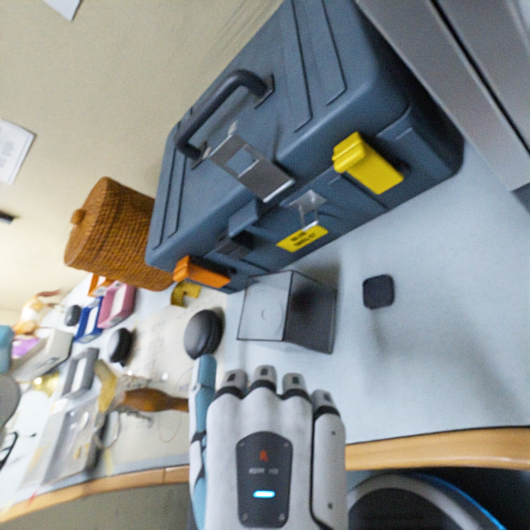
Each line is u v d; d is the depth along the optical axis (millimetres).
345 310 414
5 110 750
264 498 167
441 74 171
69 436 862
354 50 314
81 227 690
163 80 710
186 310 682
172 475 533
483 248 327
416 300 356
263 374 238
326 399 227
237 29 636
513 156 217
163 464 558
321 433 194
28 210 1011
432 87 176
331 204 402
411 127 316
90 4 595
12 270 1272
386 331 367
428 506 840
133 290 893
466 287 325
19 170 887
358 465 338
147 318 795
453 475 1043
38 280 1338
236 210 403
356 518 941
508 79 176
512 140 206
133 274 716
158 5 599
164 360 673
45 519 1374
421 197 395
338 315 418
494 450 271
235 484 173
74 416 887
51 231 1095
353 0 354
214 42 653
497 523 843
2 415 564
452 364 310
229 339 553
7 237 1111
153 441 601
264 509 164
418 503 855
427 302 347
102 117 773
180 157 536
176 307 716
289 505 165
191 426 224
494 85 178
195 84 720
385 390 345
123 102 746
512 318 290
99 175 913
